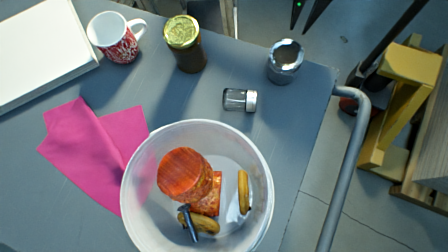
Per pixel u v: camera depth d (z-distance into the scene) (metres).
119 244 0.546
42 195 0.585
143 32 0.622
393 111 1.153
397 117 1.088
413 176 1.204
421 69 0.999
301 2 0.498
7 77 0.631
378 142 1.177
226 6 0.889
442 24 1.500
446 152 1.050
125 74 0.640
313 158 1.380
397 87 1.218
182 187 0.409
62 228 0.564
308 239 1.289
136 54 0.634
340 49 1.515
